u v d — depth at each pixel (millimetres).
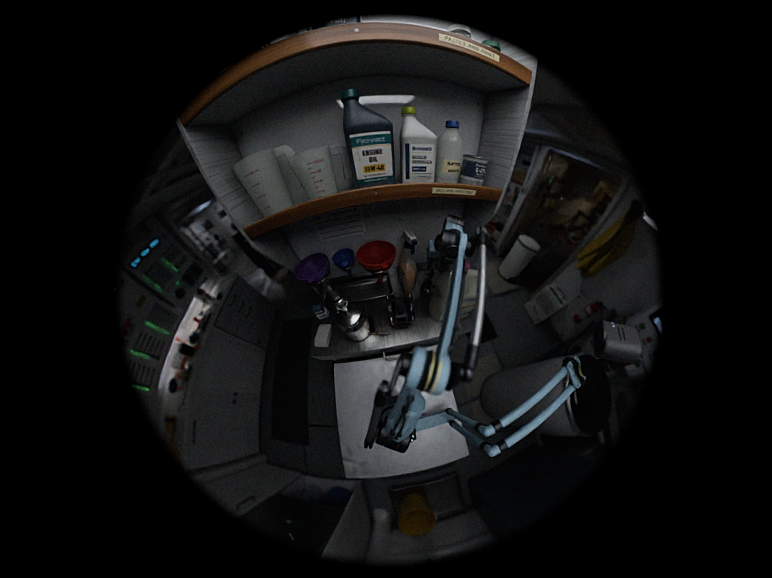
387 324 563
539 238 1571
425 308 595
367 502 468
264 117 130
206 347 599
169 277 432
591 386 221
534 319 1323
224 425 470
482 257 195
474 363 145
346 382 502
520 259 1461
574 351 630
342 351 503
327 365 1300
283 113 142
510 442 122
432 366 166
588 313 668
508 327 1375
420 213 463
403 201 418
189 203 795
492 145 224
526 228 1740
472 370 140
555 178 933
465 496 430
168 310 408
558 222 1514
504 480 355
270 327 1493
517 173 1294
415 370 166
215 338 713
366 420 410
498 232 2086
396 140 262
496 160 239
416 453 323
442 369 163
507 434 715
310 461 693
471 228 455
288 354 1363
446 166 260
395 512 392
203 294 739
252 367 1043
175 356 410
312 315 1682
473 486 427
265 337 1366
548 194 1164
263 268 2406
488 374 1110
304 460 689
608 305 477
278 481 382
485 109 170
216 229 2622
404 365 183
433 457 306
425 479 604
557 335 1109
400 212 451
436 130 241
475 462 628
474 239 223
